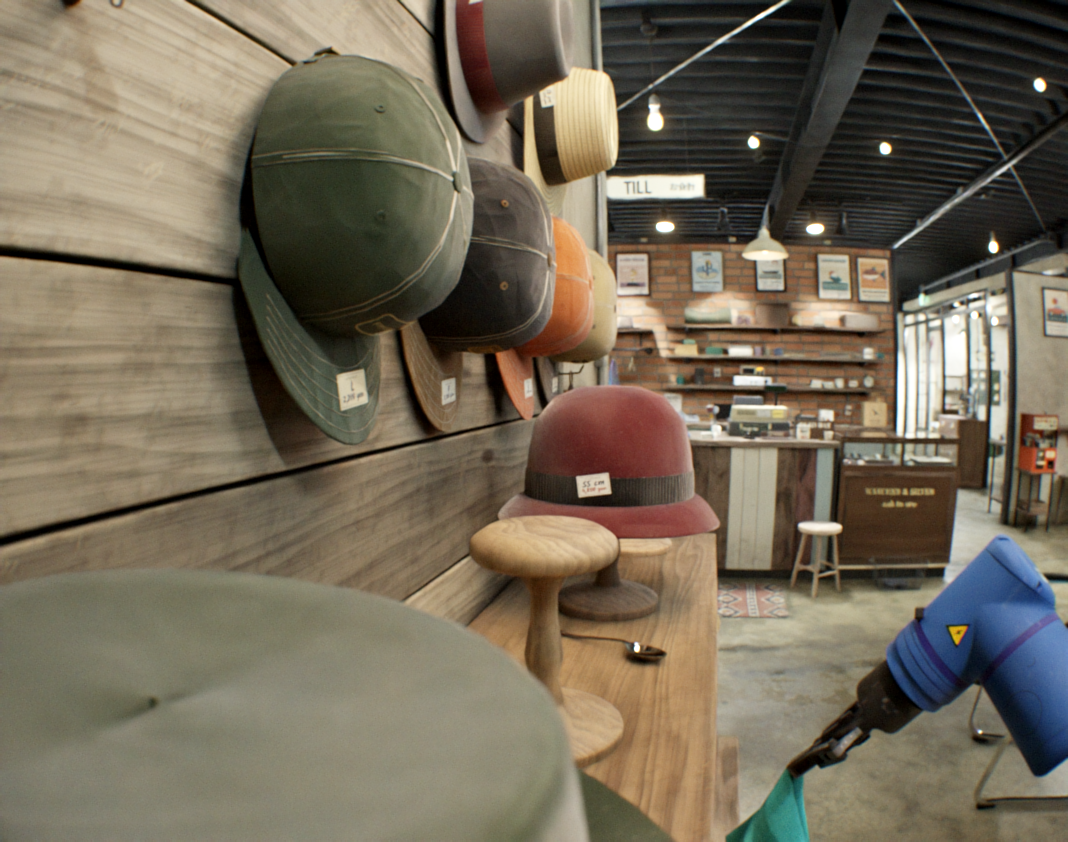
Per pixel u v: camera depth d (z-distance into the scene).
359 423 0.415
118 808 0.078
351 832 0.079
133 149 0.251
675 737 0.467
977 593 0.486
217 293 0.331
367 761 0.105
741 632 3.232
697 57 2.765
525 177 0.573
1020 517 4.984
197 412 0.321
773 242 4.121
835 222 5.907
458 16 0.590
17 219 0.191
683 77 3.147
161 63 0.255
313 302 0.357
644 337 6.269
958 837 1.333
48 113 0.194
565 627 0.716
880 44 2.340
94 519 0.257
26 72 0.174
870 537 3.910
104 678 0.124
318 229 0.325
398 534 0.566
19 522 0.203
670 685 0.561
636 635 0.687
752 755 2.042
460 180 0.376
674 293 6.164
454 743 0.108
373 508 0.521
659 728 0.483
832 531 3.668
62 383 0.228
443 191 0.360
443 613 0.669
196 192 0.302
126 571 0.183
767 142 3.990
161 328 0.290
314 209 0.321
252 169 0.320
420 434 0.610
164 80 0.260
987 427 6.917
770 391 4.248
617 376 6.095
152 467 0.287
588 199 1.554
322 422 0.378
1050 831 1.187
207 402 0.329
